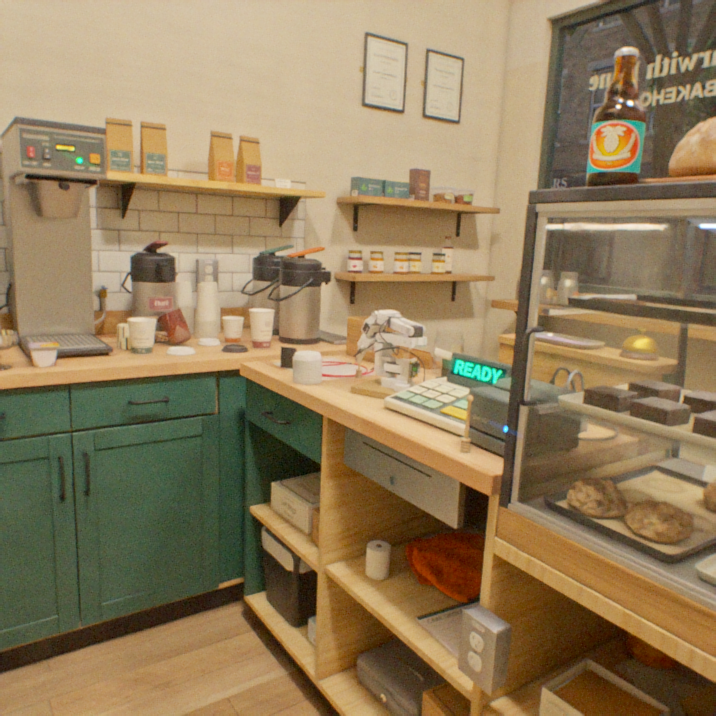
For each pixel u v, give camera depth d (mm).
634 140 896
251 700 1801
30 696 1781
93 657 1955
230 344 2178
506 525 1091
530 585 1203
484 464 1132
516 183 3254
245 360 2058
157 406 1937
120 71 2256
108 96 2249
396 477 1337
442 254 3043
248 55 2504
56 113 2168
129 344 2082
